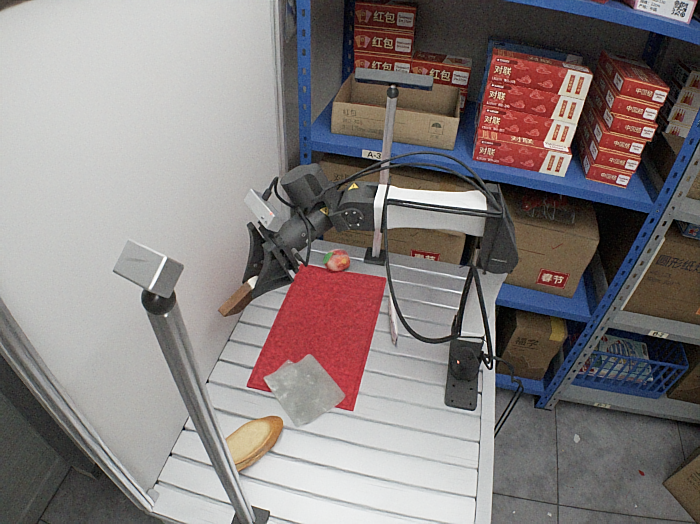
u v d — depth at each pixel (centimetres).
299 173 74.3
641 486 151.8
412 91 141.6
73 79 44.4
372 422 92.3
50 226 45.8
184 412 87.9
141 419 71.5
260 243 78.8
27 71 38.1
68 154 46.4
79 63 44.7
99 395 59.3
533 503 149.6
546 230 133.7
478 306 83.3
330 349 104.2
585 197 115.0
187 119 70.0
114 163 54.7
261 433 84.1
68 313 50.9
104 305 57.8
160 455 79.9
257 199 71.6
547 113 112.3
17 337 41.4
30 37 37.3
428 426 90.6
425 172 134.9
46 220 45.0
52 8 38.8
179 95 66.1
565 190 115.5
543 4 88.2
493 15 135.0
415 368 101.4
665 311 138.8
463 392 95.7
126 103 54.4
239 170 94.4
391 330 106.9
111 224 56.5
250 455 80.7
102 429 60.8
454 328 93.7
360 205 72.7
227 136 85.5
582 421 174.6
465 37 142.2
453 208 67.7
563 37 132.9
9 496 122.3
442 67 137.4
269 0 90.4
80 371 54.5
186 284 80.4
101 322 57.7
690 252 122.2
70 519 137.6
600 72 116.7
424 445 87.4
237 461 79.6
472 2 134.2
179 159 70.2
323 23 151.3
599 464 159.9
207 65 72.2
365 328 109.3
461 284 122.3
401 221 74.0
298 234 76.6
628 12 83.5
